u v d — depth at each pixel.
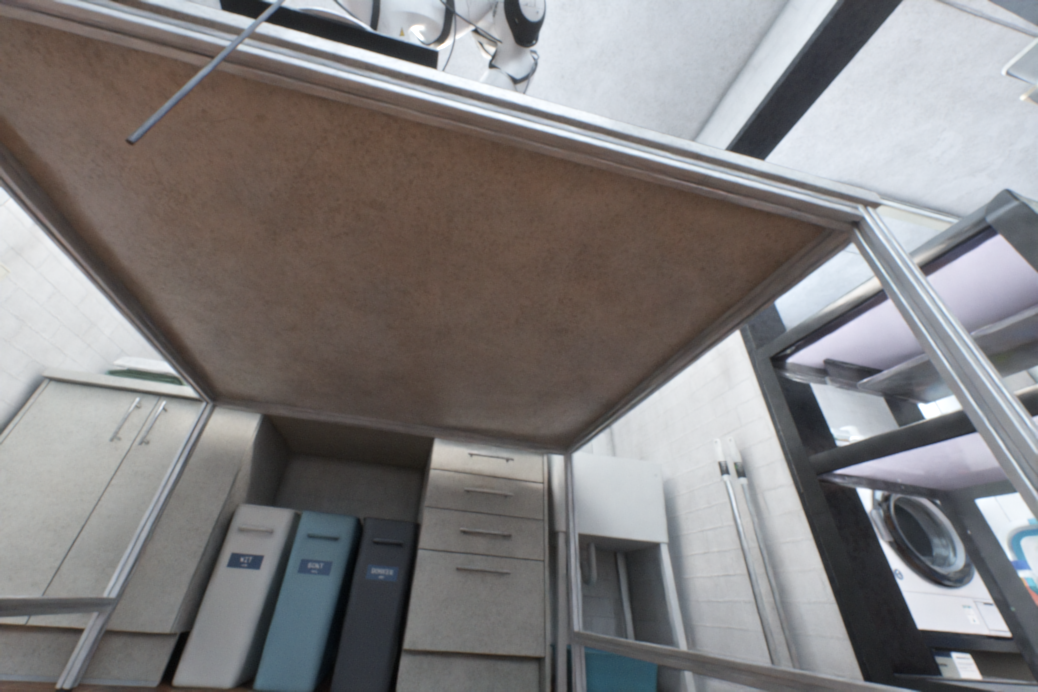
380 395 1.358
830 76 1.589
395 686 1.418
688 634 1.608
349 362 1.179
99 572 1.222
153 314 1.034
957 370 0.481
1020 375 2.520
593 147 0.551
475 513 1.554
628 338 0.982
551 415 1.402
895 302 0.552
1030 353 1.069
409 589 1.559
